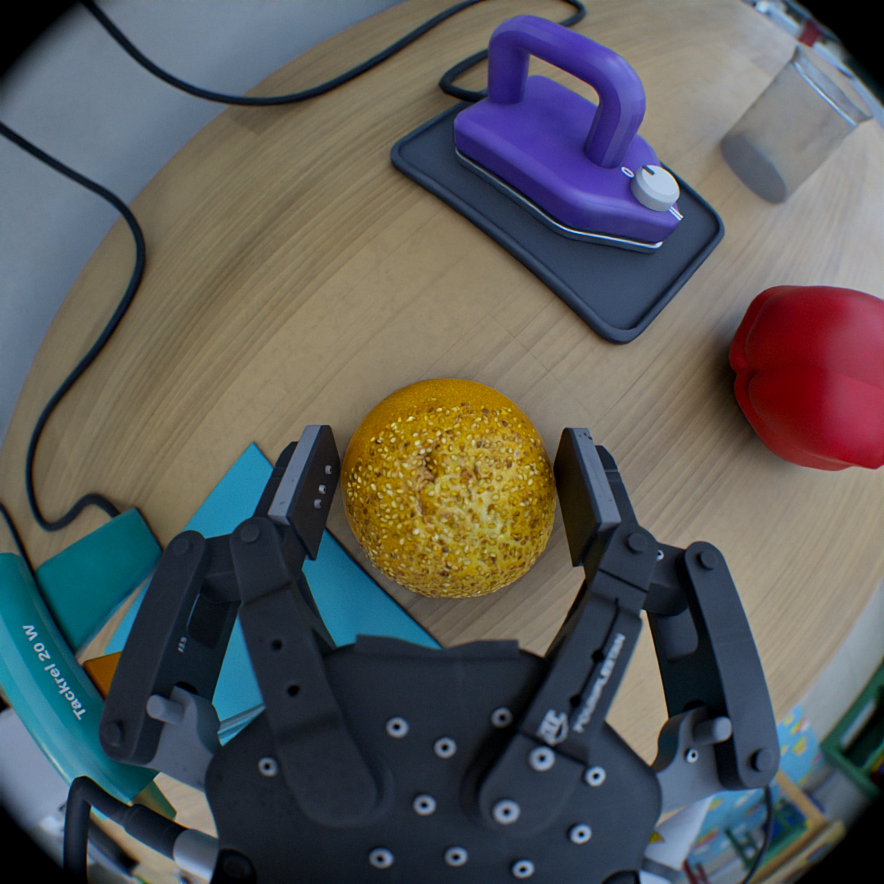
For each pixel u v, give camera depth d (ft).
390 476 0.337
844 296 0.209
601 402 0.433
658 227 0.353
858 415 0.208
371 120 0.475
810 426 0.253
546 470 0.359
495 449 0.336
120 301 0.511
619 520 0.262
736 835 2.251
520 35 0.231
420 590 0.368
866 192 0.366
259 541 0.251
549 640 0.429
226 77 0.495
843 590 0.374
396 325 0.458
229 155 0.500
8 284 0.415
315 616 0.253
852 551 0.376
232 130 0.504
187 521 0.480
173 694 0.176
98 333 0.515
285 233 0.479
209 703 0.194
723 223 0.419
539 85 0.352
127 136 0.439
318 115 0.486
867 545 0.370
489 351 0.447
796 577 0.391
